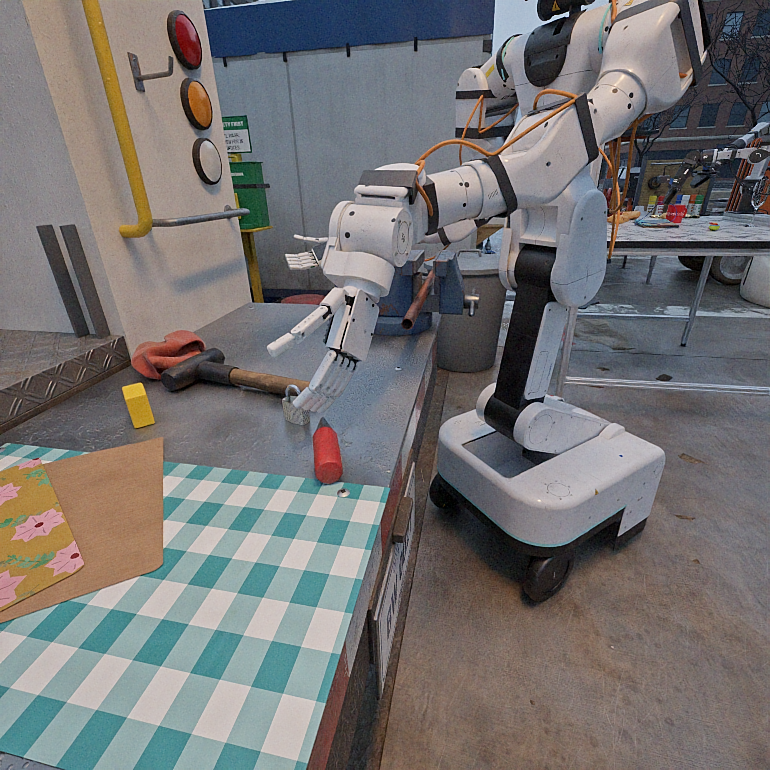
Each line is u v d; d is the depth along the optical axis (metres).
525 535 1.130
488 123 1.053
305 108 3.354
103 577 0.389
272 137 3.494
